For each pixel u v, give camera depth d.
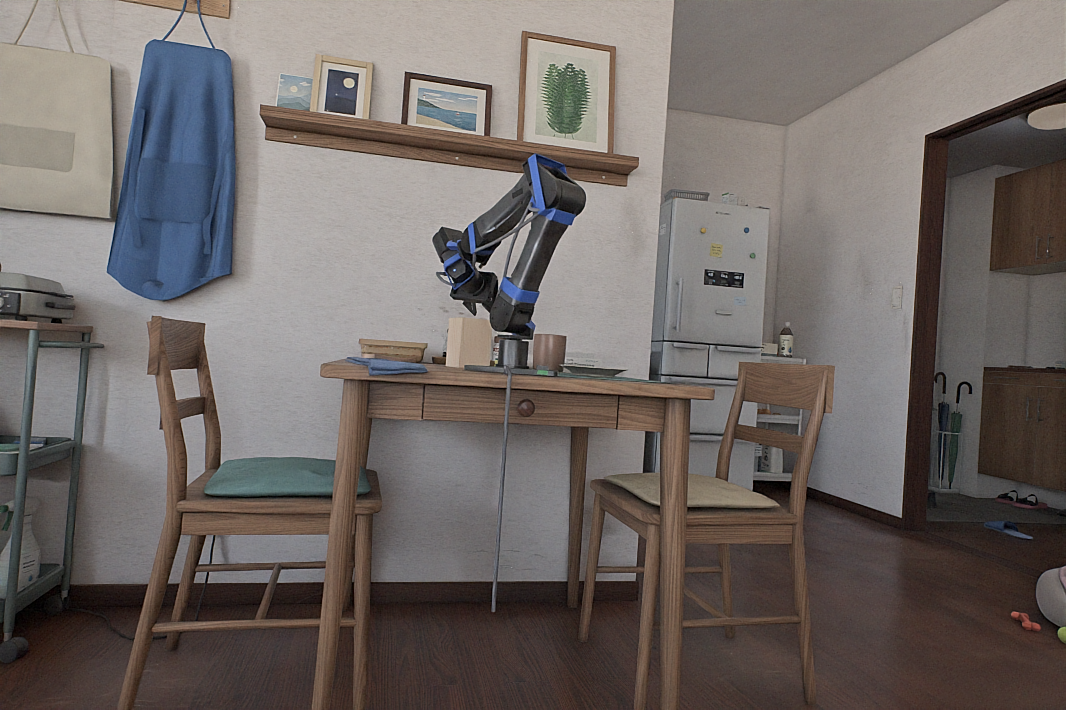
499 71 2.026
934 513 3.908
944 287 4.972
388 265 1.956
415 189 1.972
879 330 3.660
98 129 1.748
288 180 1.898
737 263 3.866
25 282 1.527
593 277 2.087
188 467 1.842
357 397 1.191
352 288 1.934
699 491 1.529
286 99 1.876
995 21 3.086
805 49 3.582
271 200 1.888
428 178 1.981
